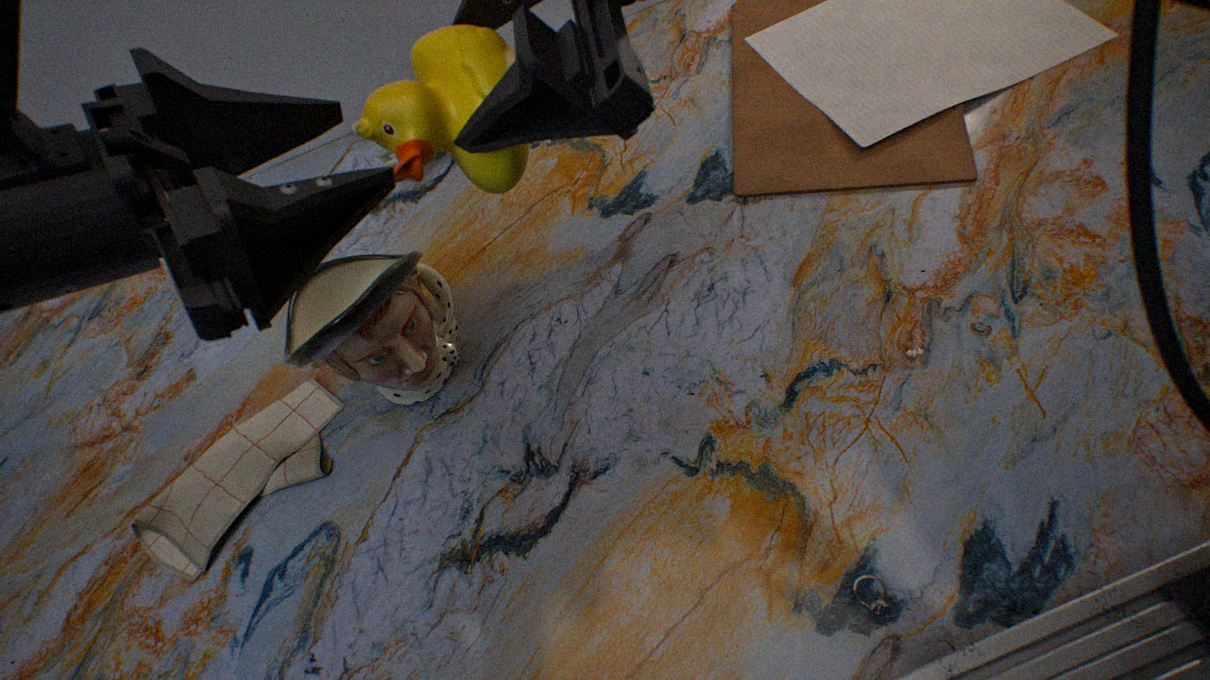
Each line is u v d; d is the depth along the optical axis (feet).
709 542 1.579
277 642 1.673
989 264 1.792
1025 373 1.625
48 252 0.781
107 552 1.909
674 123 2.310
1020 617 1.375
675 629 1.499
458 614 1.615
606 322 1.953
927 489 1.538
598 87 0.802
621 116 0.861
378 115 1.012
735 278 1.937
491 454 1.814
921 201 1.938
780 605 1.479
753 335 1.831
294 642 1.664
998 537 1.458
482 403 1.901
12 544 1.991
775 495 1.602
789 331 1.815
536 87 0.917
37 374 2.335
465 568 1.669
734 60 2.387
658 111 2.356
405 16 2.373
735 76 2.345
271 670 1.640
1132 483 1.457
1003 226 1.842
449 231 2.271
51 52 2.090
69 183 0.779
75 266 0.808
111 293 2.470
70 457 2.114
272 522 1.847
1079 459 1.503
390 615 1.648
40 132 0.798
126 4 2.059
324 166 2.587
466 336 2.032
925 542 1.483
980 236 1.841
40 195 0.766
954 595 1.420
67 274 0.810
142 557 1.877
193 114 0.973
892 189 1.981
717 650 1.460
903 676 1.283
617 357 1.885
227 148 1.029
